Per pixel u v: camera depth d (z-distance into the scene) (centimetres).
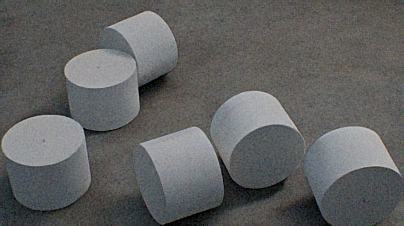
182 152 108.9
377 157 107.8
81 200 119.4
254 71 149.6
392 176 107.8
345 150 109.1
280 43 158.3
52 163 112.1
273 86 145.2
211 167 109.3
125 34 136.5
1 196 120.1
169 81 146.8
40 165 111.7
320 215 116.3
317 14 168.5
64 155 113.6
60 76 148.6
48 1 174.6
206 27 164.0
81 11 170.4
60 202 117.0
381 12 169.3
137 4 172.9
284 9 170.5
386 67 150.6
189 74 148.8
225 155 117.0
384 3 172.8
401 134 132.7
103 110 131.0
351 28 163.4
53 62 152.8
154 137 132.5
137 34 137.2
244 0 174.1
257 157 116.9
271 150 117.0
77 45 158.2
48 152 114.2
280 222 115.1
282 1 173.7
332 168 108.1
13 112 138.8
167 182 106.8
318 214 116.4
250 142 114.6
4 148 115.1
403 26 164.1
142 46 136.8
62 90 144.6
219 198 111.8
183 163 108.1
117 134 133.2
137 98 136.4
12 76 148.7
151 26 139.3
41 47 157.7
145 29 138.5
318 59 153.1
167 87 145.2
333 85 145.4
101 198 119.7
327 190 107.2
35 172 112.4
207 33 161.8
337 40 159.2
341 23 165.2
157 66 140.0
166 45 139.8
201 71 149.7
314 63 151.9
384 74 148.5
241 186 121.9
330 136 112.4
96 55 136.9
